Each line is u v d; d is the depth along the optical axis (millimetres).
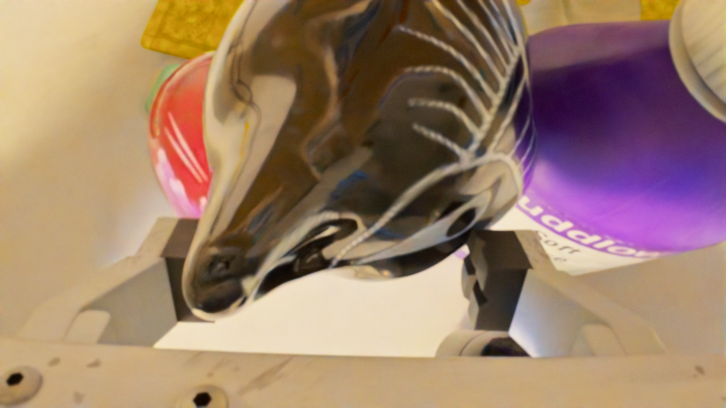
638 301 306
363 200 88
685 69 106
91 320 79
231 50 102
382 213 92
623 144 131
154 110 197
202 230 74
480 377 65
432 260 114
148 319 97
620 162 134
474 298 109
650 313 305
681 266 312
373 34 91
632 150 130
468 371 66
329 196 83
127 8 348
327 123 84
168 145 184
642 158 130
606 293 307
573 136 139
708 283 310
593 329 84
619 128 129
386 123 88
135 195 316
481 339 230
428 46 91
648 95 121
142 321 95
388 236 97
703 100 104
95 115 328
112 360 63
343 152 84
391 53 90
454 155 93
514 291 103
